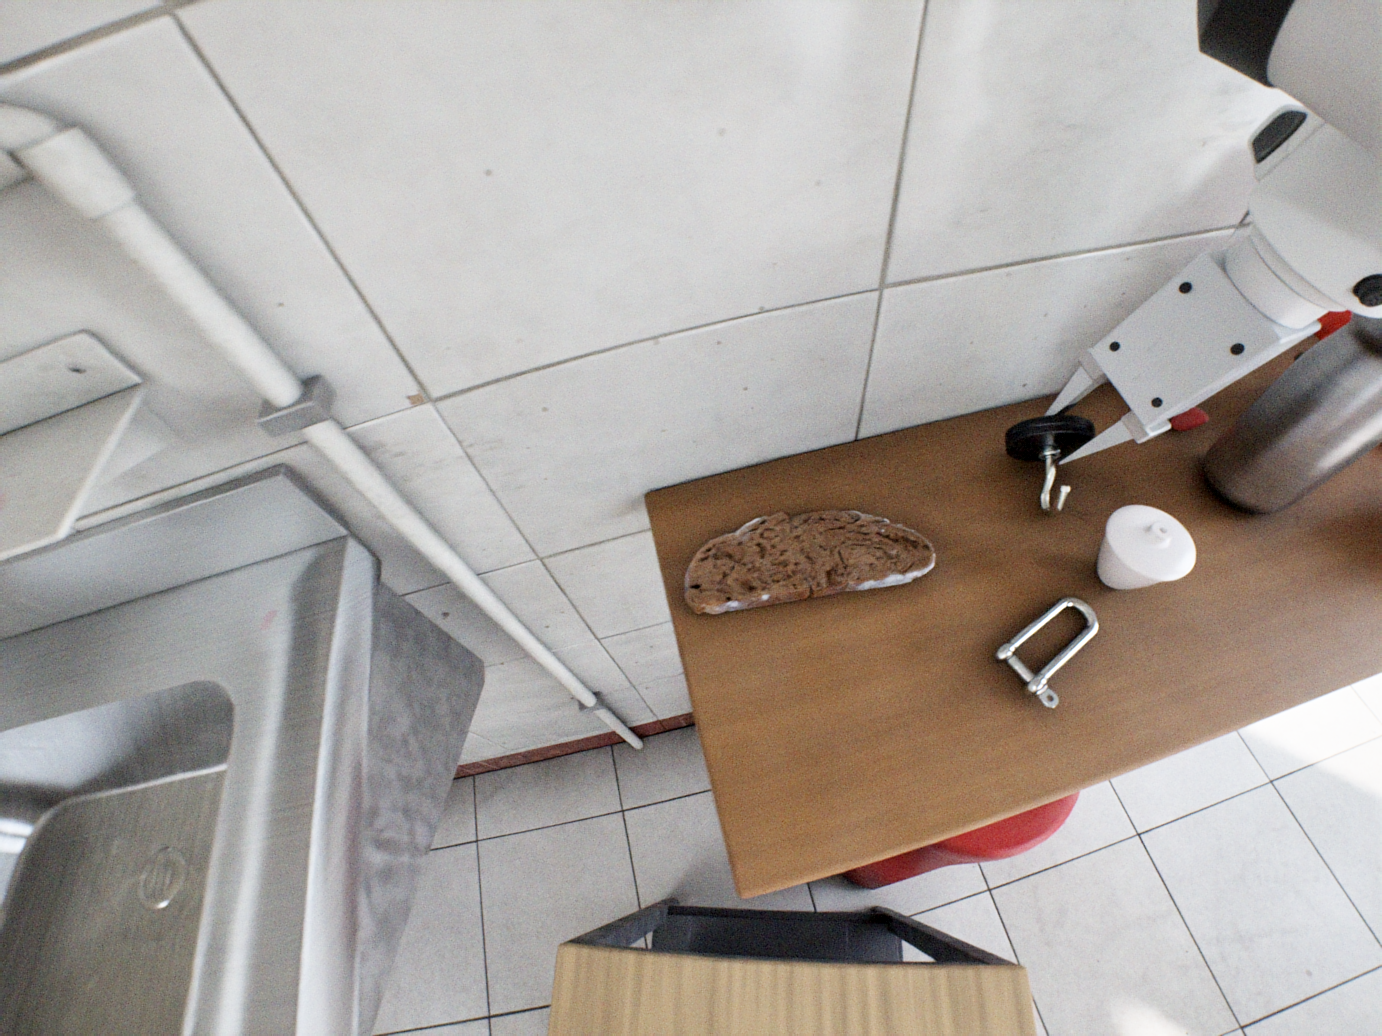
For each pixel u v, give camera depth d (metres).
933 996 0.386
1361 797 0.858
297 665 0.328
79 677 0.345
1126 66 0.234
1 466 0.232
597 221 0.256
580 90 0.205
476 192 0.230
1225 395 0.429
